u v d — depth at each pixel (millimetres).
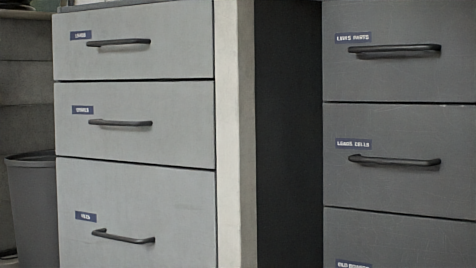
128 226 1232
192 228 1140
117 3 1240
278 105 1215
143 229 1209
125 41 1159
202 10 1099
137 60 1193
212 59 1094
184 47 1127
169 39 1146
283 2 1217
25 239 1458
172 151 1156
